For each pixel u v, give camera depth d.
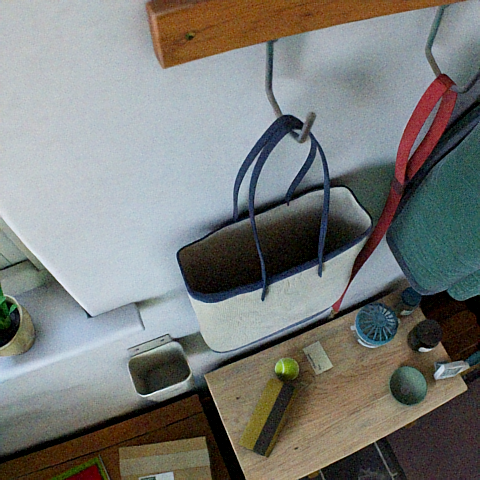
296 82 0.406
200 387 1.396
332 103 0.453
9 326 0.581
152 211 0.489
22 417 0.962
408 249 0.728
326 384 1.126
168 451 1.128
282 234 0.641
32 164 0.359
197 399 1.325
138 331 0.652
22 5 0.244
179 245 0.576
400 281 1.278
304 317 0.736
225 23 0.295
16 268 0.632
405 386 1.105
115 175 0.416
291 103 0.429
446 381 1.109
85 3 0.262
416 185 0.725
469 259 0.582
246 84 0.384
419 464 1.566
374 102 0.480
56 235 0.454
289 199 0.556
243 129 0.434
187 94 0.367
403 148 0.482
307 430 1.065
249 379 1.143
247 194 0.538
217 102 0.389
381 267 1.057
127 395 1.133
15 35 0.259
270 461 1.029
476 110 0.513
